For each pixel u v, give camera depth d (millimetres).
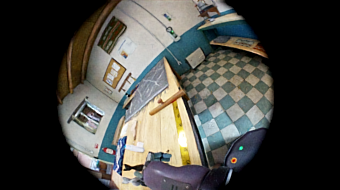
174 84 496
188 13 942
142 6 775
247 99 519
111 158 1167
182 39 1414
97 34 947
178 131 256
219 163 380
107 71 1728
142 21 1053
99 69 1640
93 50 1205
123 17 880
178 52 1638
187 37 1376
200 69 1586
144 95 799
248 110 459
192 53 1487
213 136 654
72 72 843
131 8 758
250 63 589
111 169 1593
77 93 1255
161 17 1030
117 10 693
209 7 518
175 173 51
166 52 1628
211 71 1274
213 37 1301
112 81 1976
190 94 1390
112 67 1680
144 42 1412
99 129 1459
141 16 960
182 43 1483
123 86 2172
